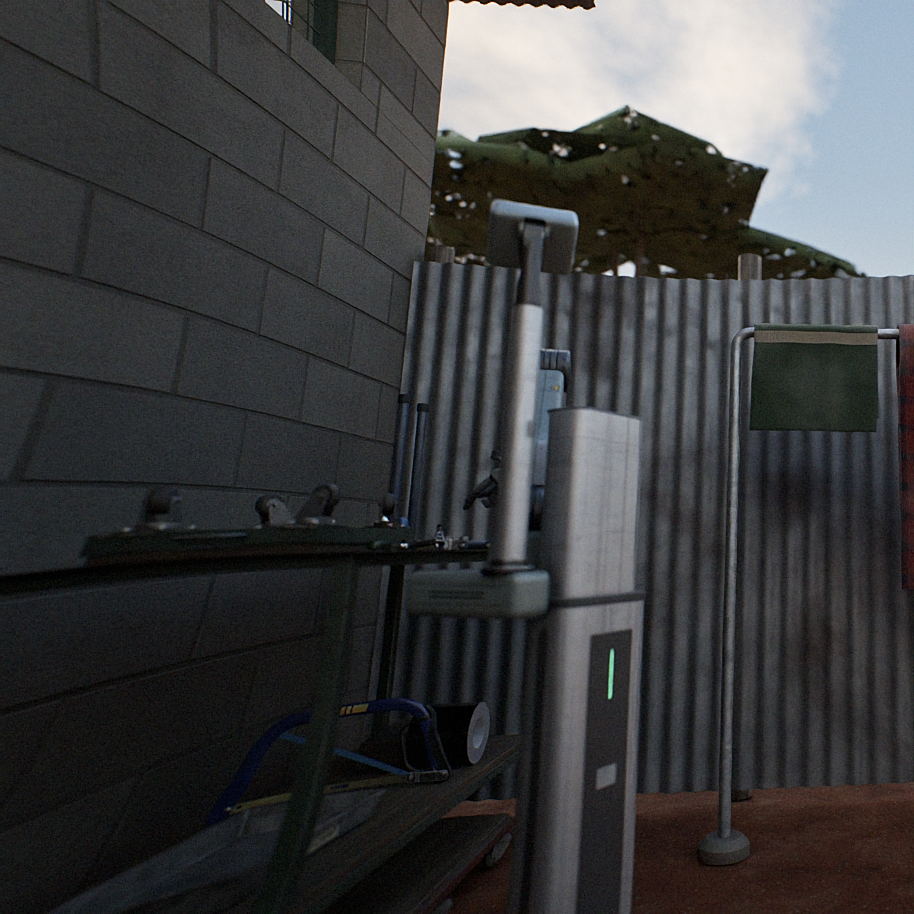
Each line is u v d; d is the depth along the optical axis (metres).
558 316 2.844
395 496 2.202
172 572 1.357
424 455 2.724
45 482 1.633
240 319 2.005
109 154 1.745
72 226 1.673
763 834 2.320
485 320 2.826
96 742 1.772
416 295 2.827
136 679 1.814
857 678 2.701
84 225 1.693
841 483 2.837
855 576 2.763
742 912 1.823
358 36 2.561
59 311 1.644
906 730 2.692
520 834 1.303
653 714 2.621
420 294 2.825
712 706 2.649
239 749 2.072
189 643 1.902
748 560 2.743
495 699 2.595
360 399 2.519
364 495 2.544
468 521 2.689
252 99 2.077
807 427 2.377
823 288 2.975
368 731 2.543
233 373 1.982
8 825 1.703
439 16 3.061
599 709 1.381
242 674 2.050
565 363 1.773
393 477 2.210
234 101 2.024
